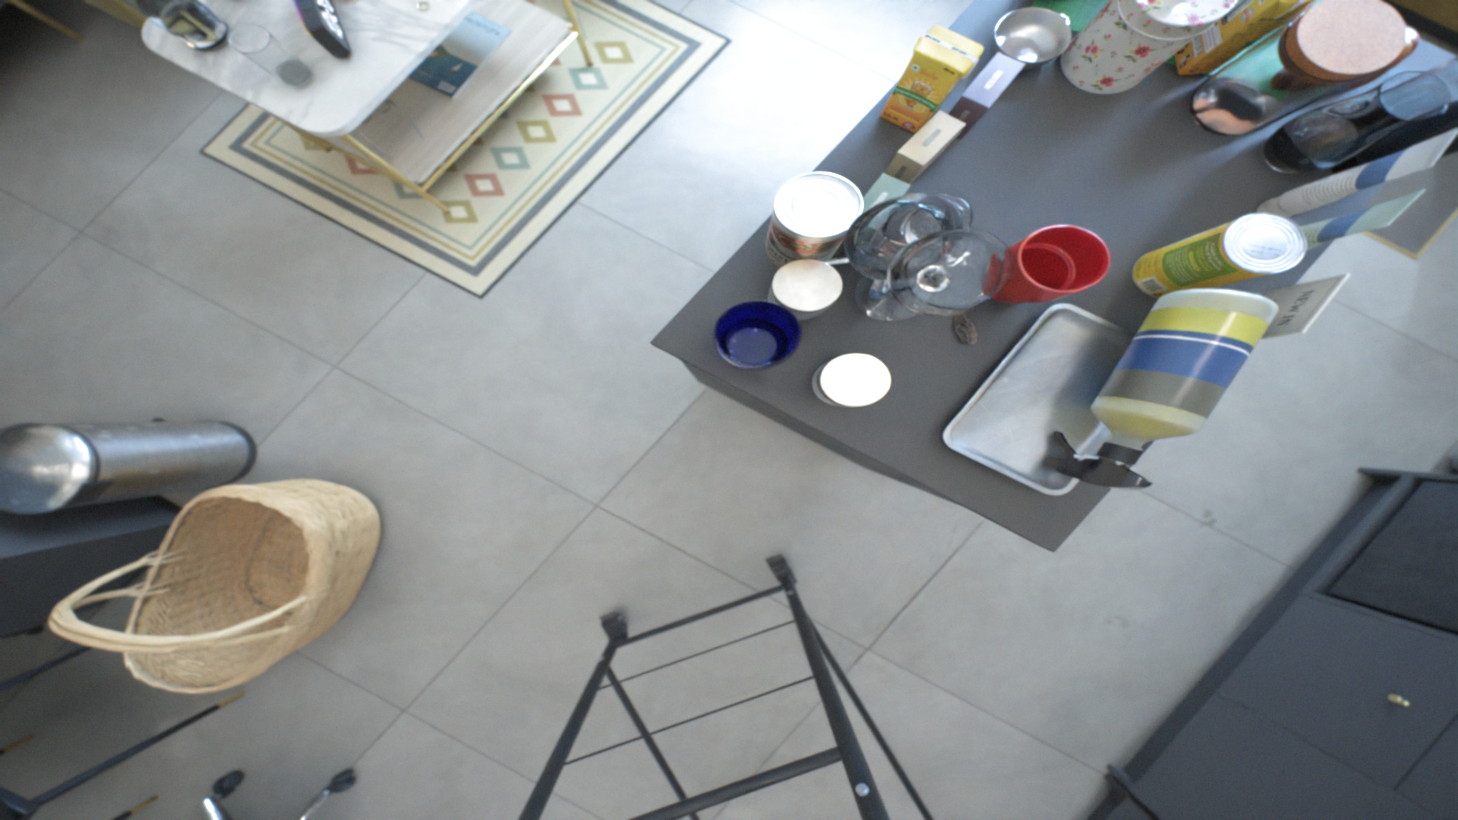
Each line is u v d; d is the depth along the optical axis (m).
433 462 1.342
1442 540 1.090
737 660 1.313
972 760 1.298
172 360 1.359
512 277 1.365
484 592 1.325
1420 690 0.954
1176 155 0.556
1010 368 0.542
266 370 1.356
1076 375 0.541
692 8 1.399
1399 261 1.355
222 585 1.274
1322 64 0.448
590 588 1.324
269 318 1.363
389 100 1.210
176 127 1.390
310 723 1.311
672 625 1.186
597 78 1.386
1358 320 1.348
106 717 1.314
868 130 0.559
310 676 1.317
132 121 1.391
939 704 1.305
